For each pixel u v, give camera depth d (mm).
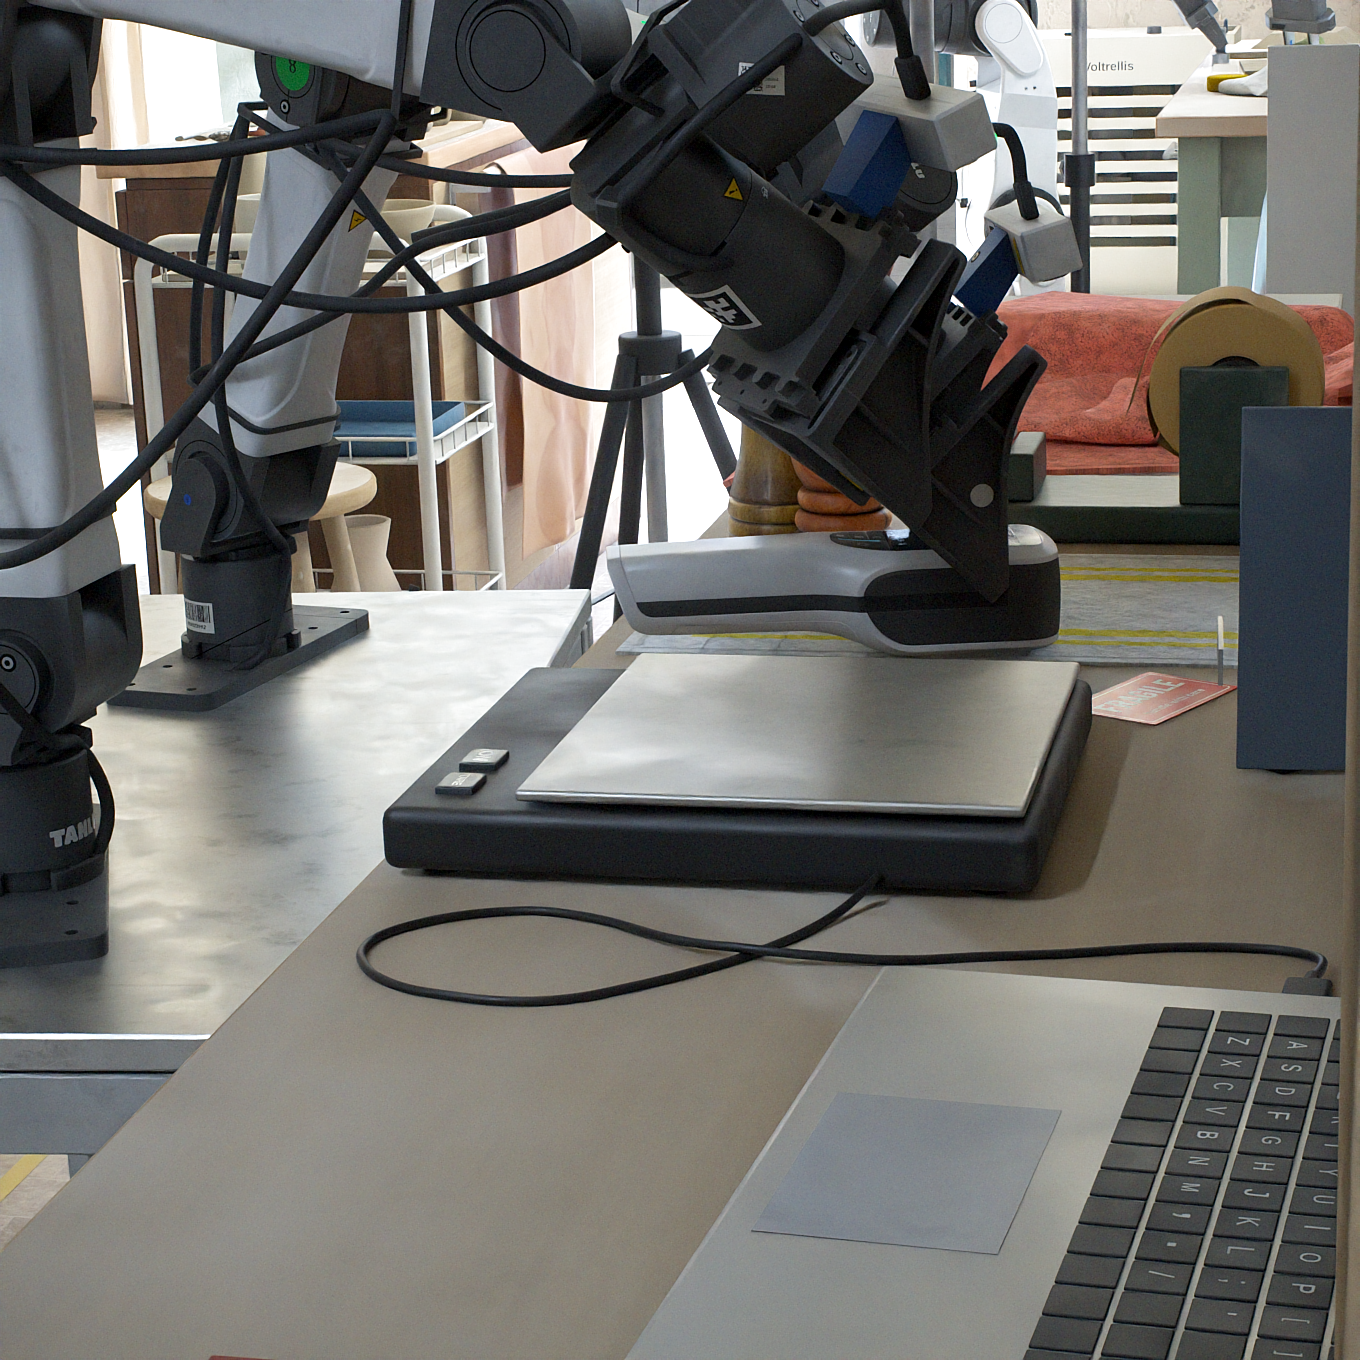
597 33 1216
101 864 1403
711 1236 855
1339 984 1066
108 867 1437
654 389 1561
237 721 1679
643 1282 866
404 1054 1037
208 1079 1023
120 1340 845
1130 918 1138
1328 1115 915
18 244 1299
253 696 1727
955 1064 967
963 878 1158
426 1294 864
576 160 1223
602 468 3278
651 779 1202
